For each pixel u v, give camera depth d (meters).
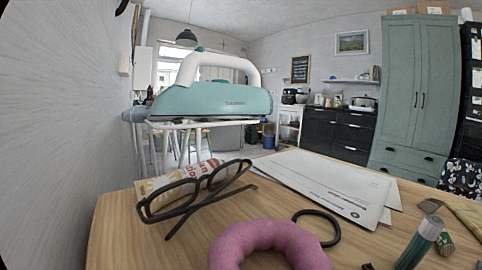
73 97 0.106
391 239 0.092
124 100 0.728
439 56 0.829
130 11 0.560
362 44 1.824
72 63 0.095
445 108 0.880
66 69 0.084
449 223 0.084
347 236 0.105
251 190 0.178
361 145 1.618
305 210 0.137
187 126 0.234
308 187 0.183
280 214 0.138
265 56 3.339
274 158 0.282
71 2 0.059
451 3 0.653
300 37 2.603
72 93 0.103
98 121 0.210
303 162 0.268
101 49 0.200
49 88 0.059
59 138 0.077
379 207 0.134
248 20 2.537
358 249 0.090
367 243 0.094
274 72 3.210
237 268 0.064
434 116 0.980
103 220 0.091
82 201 0.102
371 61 1.791
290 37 2.766
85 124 0.145
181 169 0.157
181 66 0.252
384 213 0.127
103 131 0.243
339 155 1.842
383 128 1.416
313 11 2.005
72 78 0.100
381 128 1.427
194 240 0.099
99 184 0.171
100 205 0.107
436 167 0.985
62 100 0.082
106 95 0.279
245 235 0.085
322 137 2.003
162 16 2.143
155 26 2.172
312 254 0.071
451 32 0.655
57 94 0.073
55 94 0.069
